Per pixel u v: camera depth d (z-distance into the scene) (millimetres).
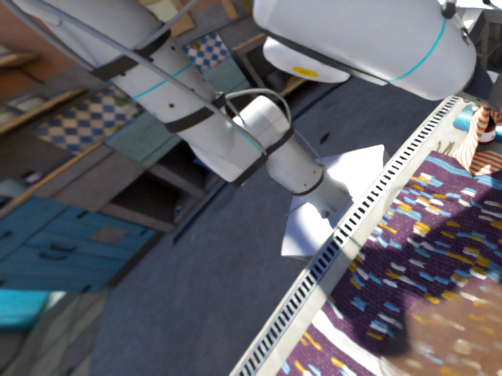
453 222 331
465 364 146
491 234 314
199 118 121
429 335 180
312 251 382
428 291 236
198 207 560
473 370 139
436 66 154
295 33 71
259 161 247
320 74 150
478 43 1711
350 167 623
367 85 1739
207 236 459
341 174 598
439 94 196
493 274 260
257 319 298
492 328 190
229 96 182
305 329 146
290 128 333
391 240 298
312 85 1844
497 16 215
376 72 134
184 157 586
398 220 329
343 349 138
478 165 427
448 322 198
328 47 91
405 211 344
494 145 483
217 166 157
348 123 1320
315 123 1324
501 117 401
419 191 379
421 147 477
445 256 283
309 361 105
